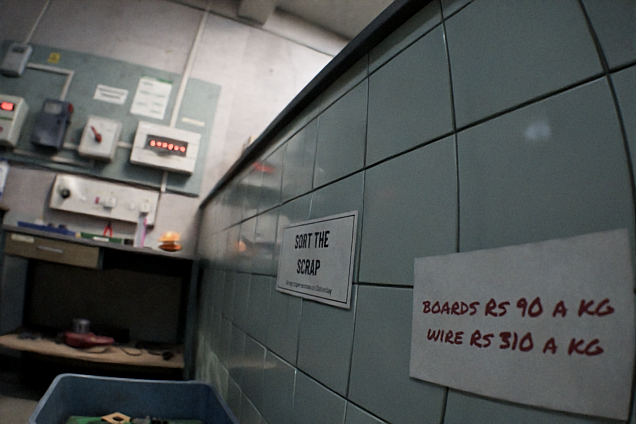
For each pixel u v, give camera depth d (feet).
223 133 6.600
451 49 1.009
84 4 5.241
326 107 1.859
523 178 0.732
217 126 6.551
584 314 0.532
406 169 1.158
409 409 0.924
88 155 5.032
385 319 1.122
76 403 1.895
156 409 2.214
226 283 3.366
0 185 3.995
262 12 6.900
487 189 0.832
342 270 1.415
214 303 3.803
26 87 4.577
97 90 5.312
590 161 0.571
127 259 5.323
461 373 0.784
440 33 1.067
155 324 5.494
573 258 0.579
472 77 0.916
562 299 0.585
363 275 1.287
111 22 5.549
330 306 1.467
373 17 7.696
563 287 0.589
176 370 5.439
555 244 0.624
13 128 4.184
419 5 1.164
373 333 1.165
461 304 0.839
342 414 1.225
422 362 0.918
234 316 2.899
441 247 0.956
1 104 4.014
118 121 5.256
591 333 0.508
